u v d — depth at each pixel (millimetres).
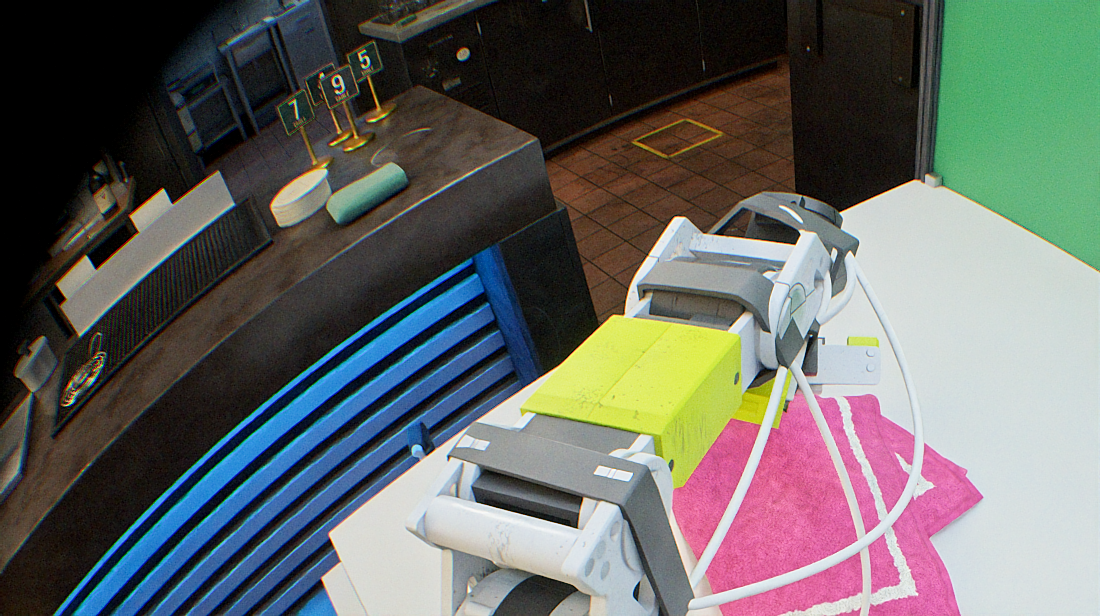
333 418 1068
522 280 1004
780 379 366
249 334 718
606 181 2673
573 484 257
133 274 809
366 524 758
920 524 717
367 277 807
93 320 786
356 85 847
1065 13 686
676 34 2654
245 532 1047
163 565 931
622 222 2505
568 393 297
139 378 677
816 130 1744
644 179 2662
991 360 855
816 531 674
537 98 2472
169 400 670
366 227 773
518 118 2484
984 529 742
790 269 355
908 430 802
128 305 780
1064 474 775
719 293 341
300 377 969
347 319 824
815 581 669
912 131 1528
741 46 2918
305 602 1255
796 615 663
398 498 774
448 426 1282
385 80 2236
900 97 1474
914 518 716
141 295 789
